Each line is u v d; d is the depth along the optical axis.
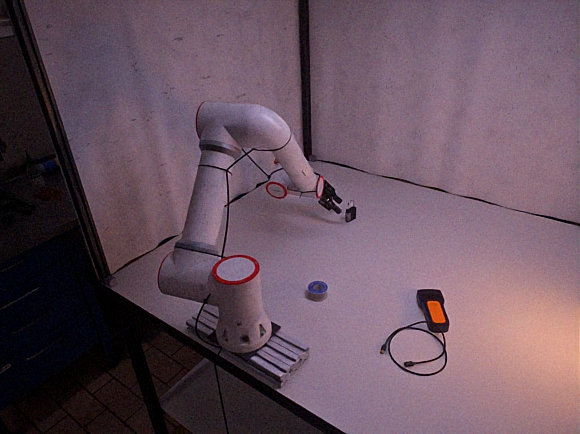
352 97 2.007
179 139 1.601
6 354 1.834
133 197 1.507
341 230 1.692
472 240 1.600
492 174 1.773
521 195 1.732
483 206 1.802
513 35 1.522
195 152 1.696
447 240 1.606
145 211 1.560
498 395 1.050
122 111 1.386
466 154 1.792
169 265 1.127
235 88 1.753
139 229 1.566
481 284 1.392
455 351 1.168
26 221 1.853
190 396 1.871
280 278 1.459
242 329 1.114
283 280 1.449
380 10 1.747
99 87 1.307
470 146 1.770
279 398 1.094
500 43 1.556
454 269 1.462
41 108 1.177
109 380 2.245
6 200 1.959
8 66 2.082
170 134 1.571
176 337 1.330
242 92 1.787
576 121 1.524
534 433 0.965
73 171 1.272
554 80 1.502
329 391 1.078
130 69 1.374
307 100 2.103
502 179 1.752
